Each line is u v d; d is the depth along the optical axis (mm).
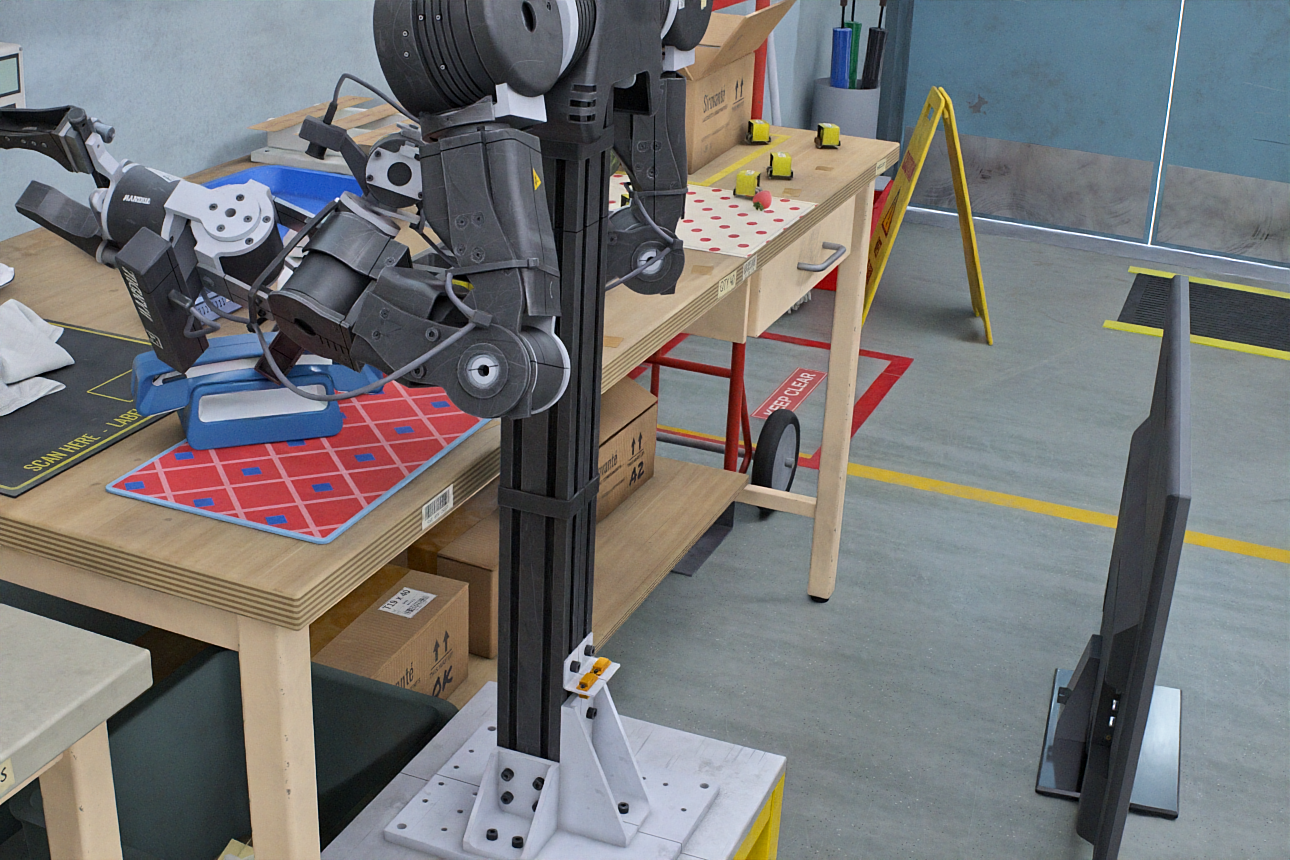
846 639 2739
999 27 5111
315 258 1075
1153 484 2198
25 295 1695
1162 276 4856
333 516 1232
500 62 1009
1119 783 1963
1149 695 1911
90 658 1122
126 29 2047
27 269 1779
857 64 4930
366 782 1751
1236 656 2728
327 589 1159
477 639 2230
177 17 2139
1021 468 3448
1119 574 2185
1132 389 3934
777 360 4000
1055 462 3487
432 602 2082
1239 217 5009
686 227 2041
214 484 1274
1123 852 2205
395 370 1039
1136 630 1987
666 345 4057
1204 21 4855
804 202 2188
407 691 1712
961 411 3741
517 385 1016
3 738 1023
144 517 1220
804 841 2212
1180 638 2782
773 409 3691
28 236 1899
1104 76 5033
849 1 5122
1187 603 2904
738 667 2639
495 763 1402
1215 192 5013
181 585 1162
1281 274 4968
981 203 5325
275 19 2351
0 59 1547
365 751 1739
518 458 1313
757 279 2086
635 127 1330
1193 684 2637
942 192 5364
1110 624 2199
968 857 2188
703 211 2117
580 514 1330
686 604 2829
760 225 2067
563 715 1371
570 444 1282
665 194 1351
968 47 5171
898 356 4066
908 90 5295
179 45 2156
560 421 1277
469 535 2265
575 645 1374
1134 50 4969
